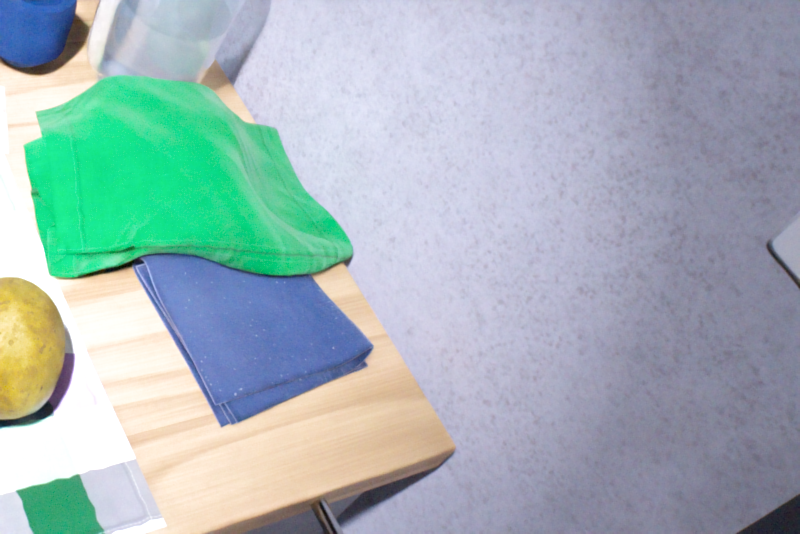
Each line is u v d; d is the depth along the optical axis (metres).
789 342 0.523
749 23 0.526
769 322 0.533
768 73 0.520
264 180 0.852
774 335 0.531
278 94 0.917
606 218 0.623
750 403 0.547
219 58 0.996
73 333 0.714
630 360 0.617
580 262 0.644
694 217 0.568
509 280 0.699
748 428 0.549
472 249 0.727
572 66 0.633
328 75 0.851
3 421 0.653
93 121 0.774
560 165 0.650
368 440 0.721
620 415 0.627
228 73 0.985
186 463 0.669
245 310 0.758
